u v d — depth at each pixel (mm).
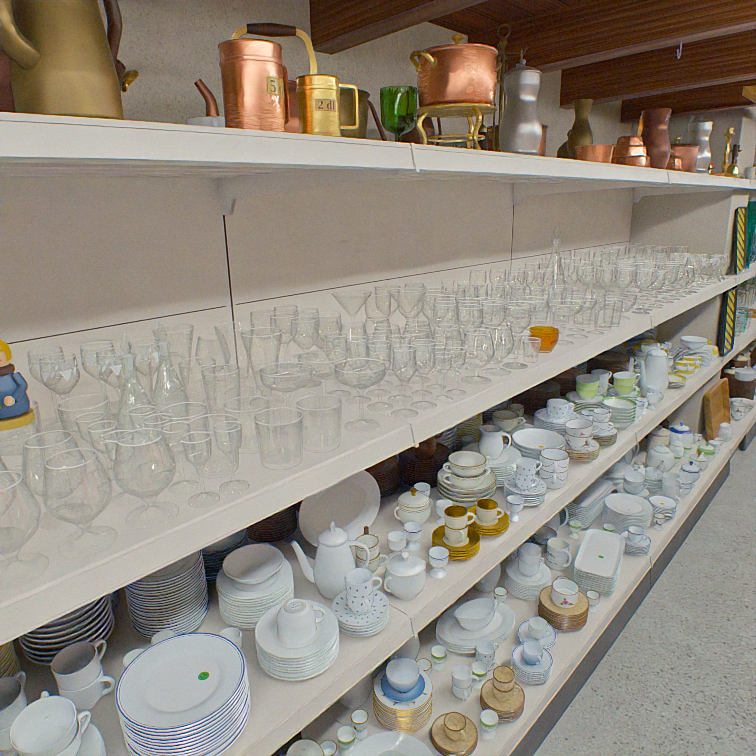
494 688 1516
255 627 1090
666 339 3239
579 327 1833
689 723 1660
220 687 916
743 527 2659
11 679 923
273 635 1081
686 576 2326
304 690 1027
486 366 1424
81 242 1111
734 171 2658
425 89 1102
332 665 1083
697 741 1601
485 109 1120
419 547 1447
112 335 1193
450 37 1867
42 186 1041
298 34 1042
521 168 1175
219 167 948
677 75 2141
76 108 577
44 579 635
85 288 1134
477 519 1522
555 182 2069
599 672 1862
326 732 1492
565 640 1792
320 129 813
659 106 2834
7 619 598
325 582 1238
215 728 868
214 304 1359
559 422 2016
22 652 1116
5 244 1015
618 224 3082
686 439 3093
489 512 1479
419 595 1275
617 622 1987
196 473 887
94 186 1108
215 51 1288
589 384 2257
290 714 980
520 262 2379
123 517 763
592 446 1921
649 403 2359
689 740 1605
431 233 1909
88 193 1103
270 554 1245
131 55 1156
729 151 2810
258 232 1410
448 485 1649
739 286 4967
